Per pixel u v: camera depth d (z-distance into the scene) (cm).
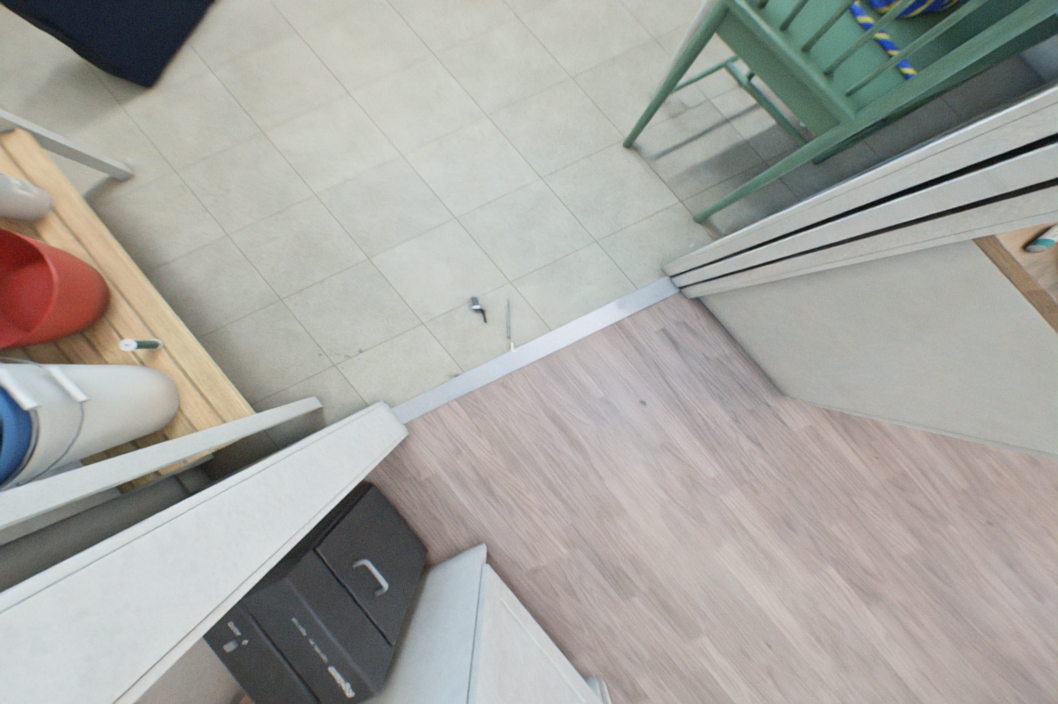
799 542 98.5
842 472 99.5
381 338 100.7
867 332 62.7
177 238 101.7
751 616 97.5
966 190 36.5
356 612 65.2
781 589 97.9
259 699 57.9
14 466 49.6
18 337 74.3
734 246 71.1
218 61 104.3
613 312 101.0
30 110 103.3
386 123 103.7
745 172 103.5
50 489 41.2
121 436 65.0
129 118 103.4
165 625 30.1
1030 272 39.6
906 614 97.8
